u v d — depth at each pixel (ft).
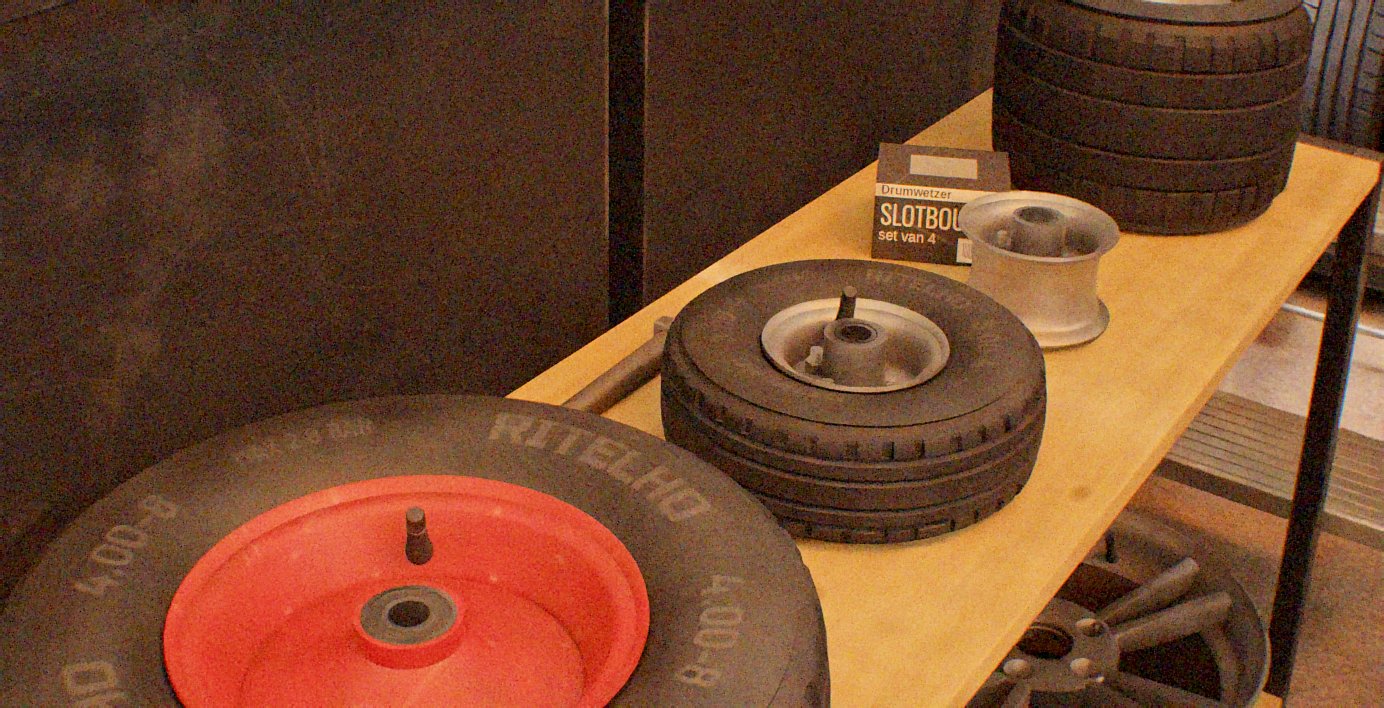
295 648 2.726
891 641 3.122
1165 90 4.545
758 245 4.654
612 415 3.828
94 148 3.128
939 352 3.614
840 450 3.267
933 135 5.430
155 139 3.247
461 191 4.068
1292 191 5.096
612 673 2.541
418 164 3.914
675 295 4.371
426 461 3.007
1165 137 4.591
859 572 3.314
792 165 5.418
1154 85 4.546
